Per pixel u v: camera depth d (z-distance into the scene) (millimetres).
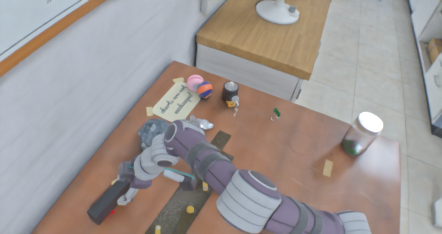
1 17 368
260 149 818
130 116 853
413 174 1900
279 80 1148
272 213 318
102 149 769
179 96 924
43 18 439
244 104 928
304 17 1344
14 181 527
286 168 784
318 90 2382
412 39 3174
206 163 362
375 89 2473
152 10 801
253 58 1129
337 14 3328
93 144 764
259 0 1409
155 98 909
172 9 914
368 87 2480
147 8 773
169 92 931
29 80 486
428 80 2377
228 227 663
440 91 2109
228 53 1164
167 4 870
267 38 1189
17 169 526
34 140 548
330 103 2293
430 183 1859
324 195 738
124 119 843
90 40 605
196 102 914
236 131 853
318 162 806
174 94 928
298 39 1210
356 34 3070
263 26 1249
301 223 329
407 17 3559
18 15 393
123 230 633
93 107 706
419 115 2311
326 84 2444
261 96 959
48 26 456
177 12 957
